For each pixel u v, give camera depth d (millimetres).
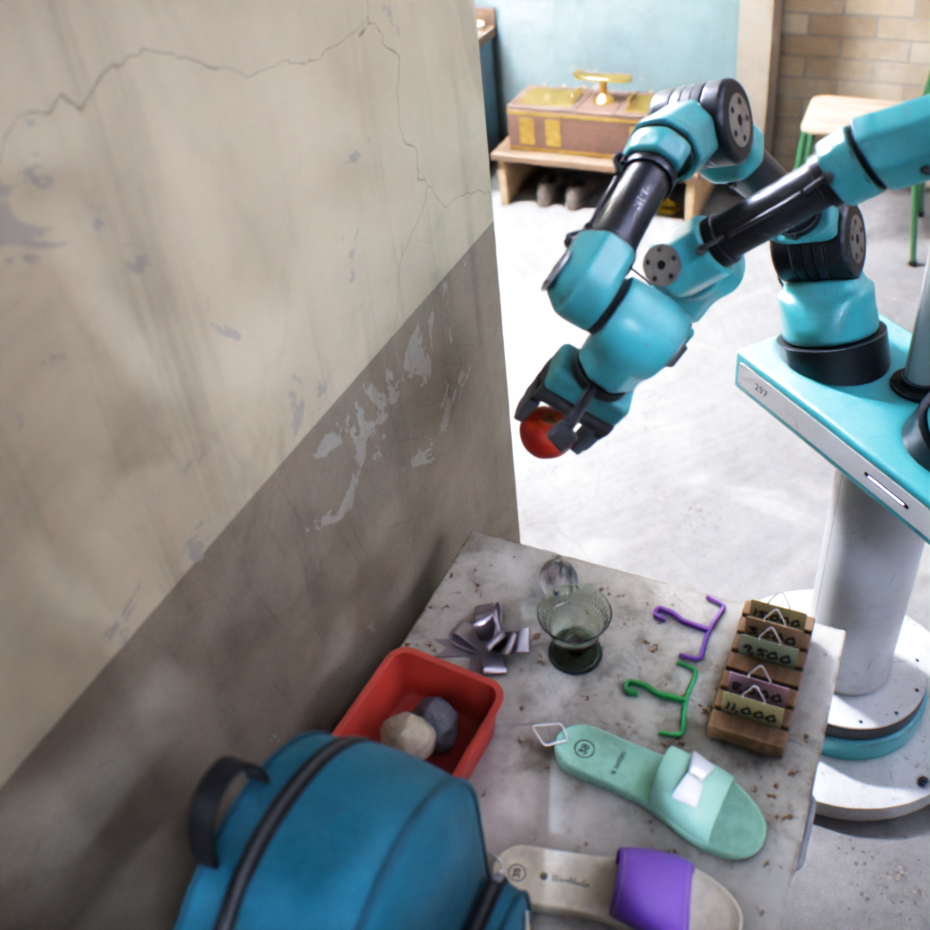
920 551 1638
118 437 819
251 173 917
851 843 1741
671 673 1227
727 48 3677
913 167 945
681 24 3706
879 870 1693
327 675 1239
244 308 946
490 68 4133
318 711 1234
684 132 1106
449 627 1332
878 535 1596
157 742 939
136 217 791
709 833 1017
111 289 781
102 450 804
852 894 1665
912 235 3248
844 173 974
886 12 3445
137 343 819
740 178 1273
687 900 945
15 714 763
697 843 1032
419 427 1354
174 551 914
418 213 1238
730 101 1170
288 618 1126
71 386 760
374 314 1182
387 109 1122
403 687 1237
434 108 1225
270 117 927
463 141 1318
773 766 1105
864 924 1620
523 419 1113
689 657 1236
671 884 955
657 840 1051
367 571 1289
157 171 803
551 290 988
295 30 937
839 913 1642
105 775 876
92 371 778
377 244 1158
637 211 1038
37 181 694
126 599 863
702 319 3191
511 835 1077
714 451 2665
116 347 798
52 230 715
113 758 883
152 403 850
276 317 997
